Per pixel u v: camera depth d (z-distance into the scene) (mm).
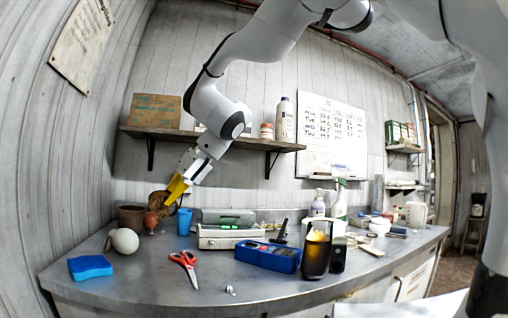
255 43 358
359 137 1203
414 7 132
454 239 1964
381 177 1127
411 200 1424
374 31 1112
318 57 1172
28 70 181
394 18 908
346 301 410
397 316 189
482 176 1637
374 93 1328
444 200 1979
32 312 121
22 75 167
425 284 648
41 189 274
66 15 230
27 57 165
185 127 891
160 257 478
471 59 861
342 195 997
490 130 104
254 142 775
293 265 455
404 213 1152
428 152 1478
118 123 783
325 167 1093
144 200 807
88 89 452
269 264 480
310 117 1087
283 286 389
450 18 89
